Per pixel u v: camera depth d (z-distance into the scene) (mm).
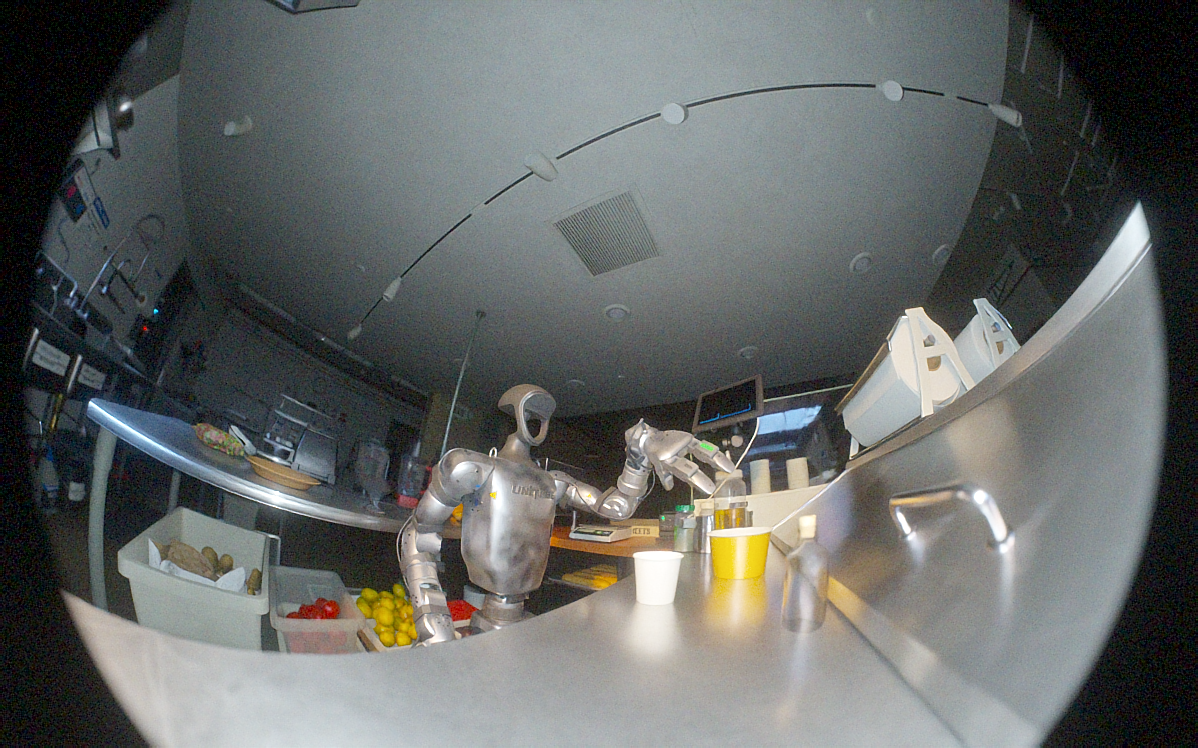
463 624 767
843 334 1732
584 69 558
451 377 3002
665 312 1833
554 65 540
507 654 123
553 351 2389
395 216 1097
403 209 1068
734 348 2142
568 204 1142
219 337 1667
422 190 989
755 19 260
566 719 66
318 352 3339
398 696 51
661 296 1694
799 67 366
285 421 2862
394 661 76
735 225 1138
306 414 3285
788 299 1534
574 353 2401
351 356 3314
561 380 2904
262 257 1020
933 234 662
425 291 1688
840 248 1062
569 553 1234
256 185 528
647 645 150
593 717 69
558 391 3171
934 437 196
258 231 809
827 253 1125
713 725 54
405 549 371
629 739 53
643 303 1771
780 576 279
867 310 1418
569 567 1208
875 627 67
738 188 949
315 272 1338
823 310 1548
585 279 1608
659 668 115
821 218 948
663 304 1761
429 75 485
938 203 497
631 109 703
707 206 1074
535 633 163
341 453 3836
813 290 1408
